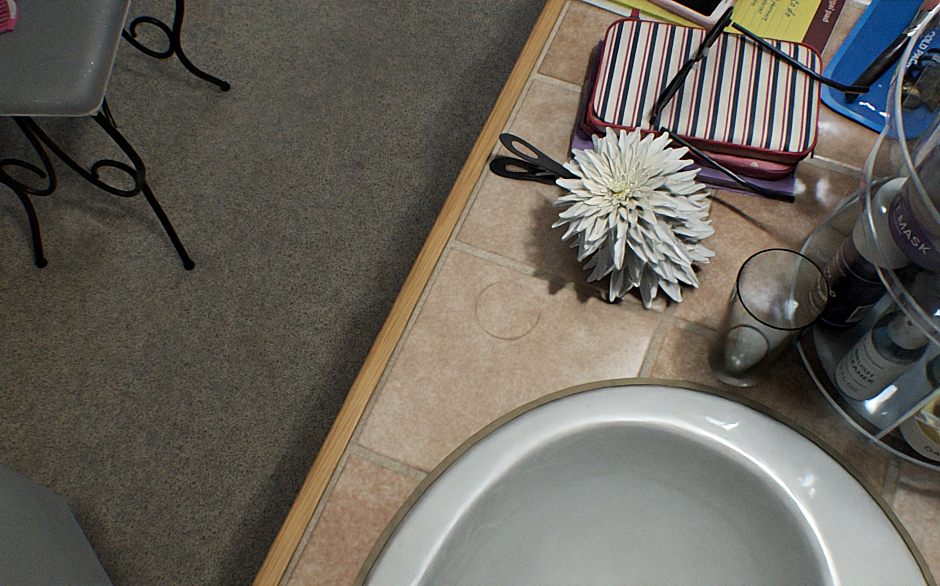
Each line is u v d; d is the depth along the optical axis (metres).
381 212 1.762
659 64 0.800
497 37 1.950
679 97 0.784
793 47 0.805
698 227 0.723
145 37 1.984
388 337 0.754
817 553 0.653
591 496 0.782
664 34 0.816
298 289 1.693
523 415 0.711
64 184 1.817
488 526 0.734
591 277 0.773
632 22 0.828
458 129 1.845
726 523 0.748
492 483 0.684
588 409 0.705
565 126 0.847
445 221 0.802
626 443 0.728
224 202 1.785
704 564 0.766
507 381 0.735
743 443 0.689
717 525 0.755
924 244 0.532
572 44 0.891
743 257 0.779
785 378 0.728
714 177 0.796
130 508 1.518
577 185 0.703
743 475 0.693
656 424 0.699
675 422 0.698
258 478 1.534
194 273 1.716
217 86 1.916
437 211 1.759
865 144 0.827
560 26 0.902
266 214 1.769
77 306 1.693
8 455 1.567
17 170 1.836
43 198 1.804
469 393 0.732
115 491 1.532
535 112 0.855
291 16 1.997
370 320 1.659
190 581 1.462
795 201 0.802
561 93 0.864
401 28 1.971
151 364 1.635
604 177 0.691
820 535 0.657
